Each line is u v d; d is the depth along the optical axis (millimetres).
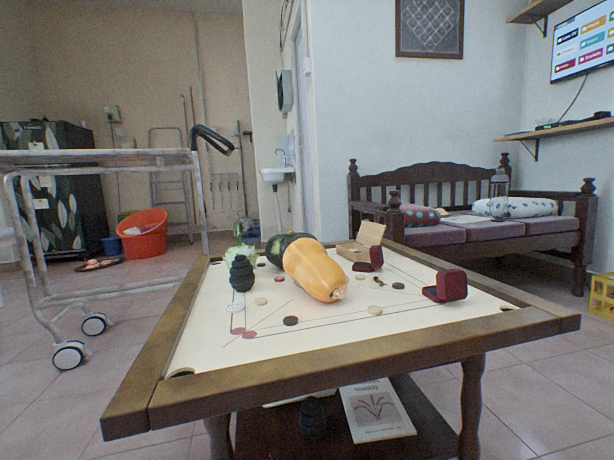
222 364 424
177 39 3624
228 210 4058
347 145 1844
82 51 3432
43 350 1366
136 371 394
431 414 704
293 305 612
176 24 3598
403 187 1970
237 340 487
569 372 1034
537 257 2057
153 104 3671
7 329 1601
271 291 697
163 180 3823
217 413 349
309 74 1790
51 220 2916
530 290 1746
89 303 1911
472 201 2105
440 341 426
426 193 1935
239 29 3758
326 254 661
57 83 3425
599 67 1559
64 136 2837
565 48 1713
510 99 2051
